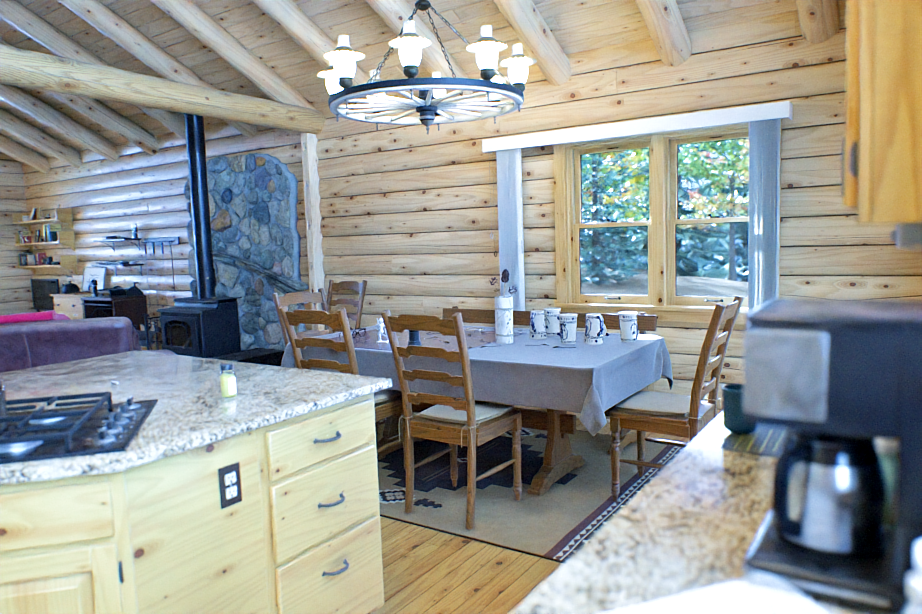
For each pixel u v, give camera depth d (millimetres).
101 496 1563
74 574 1574
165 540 1695
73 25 5949
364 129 6019
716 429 1609
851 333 794
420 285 5842
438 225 5675
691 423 3253
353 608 2249
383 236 6031
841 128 3988
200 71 6221
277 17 4914
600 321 3789
